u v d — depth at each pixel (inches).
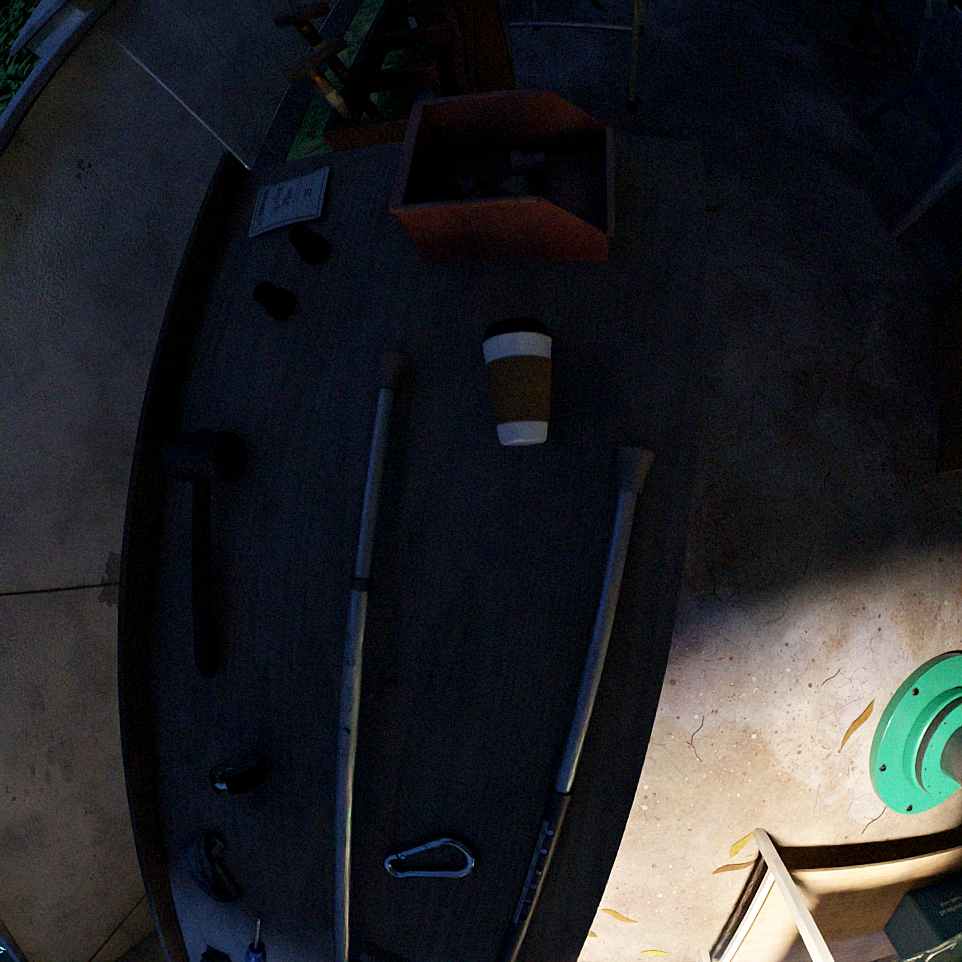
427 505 17.59
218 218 20.59
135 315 43.42
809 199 42.60
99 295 37.94
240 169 20.90
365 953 16.96
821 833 37.74
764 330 43.63
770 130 43.88
